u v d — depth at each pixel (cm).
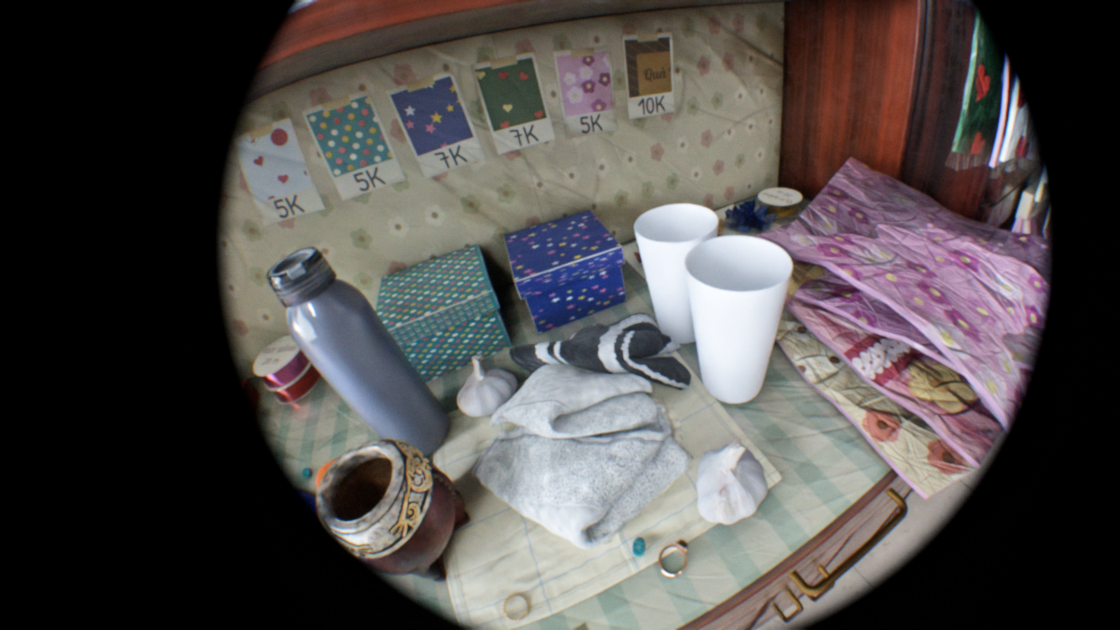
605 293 48.9
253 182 37.0
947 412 26.4
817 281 40.2
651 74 54.9
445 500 23.9
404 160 44.8
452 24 27.3
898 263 33.6
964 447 23.2
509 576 24.0
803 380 36.3
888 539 81.7
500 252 56.0
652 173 62.3
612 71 52.1
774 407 34.2
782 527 25.1
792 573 29.0
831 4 52.1
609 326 44.1
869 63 50.5
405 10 20.5
